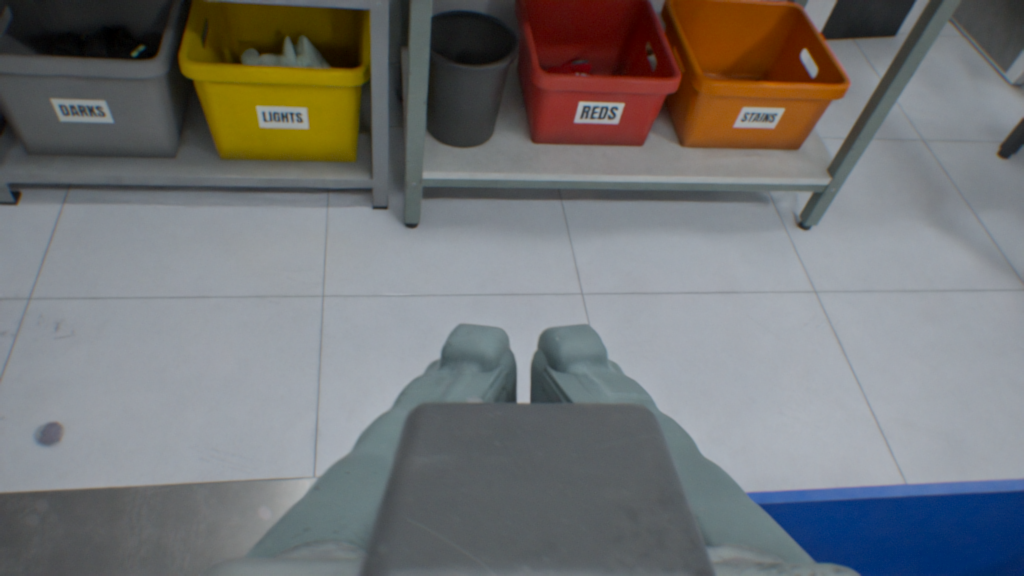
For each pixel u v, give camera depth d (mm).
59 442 1444
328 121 1766
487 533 69
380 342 1678
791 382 1747
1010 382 1828
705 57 2116
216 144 1798
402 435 89
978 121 2526
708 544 125
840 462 1628
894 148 2374
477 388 176
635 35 2003
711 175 1885
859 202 2187
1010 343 1909
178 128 1832
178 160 1817
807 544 838
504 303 1791
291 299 1722
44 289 1658
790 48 2055
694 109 1848
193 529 583
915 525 832
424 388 179
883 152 2354
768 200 2144
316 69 1634
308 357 1630
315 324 1687
